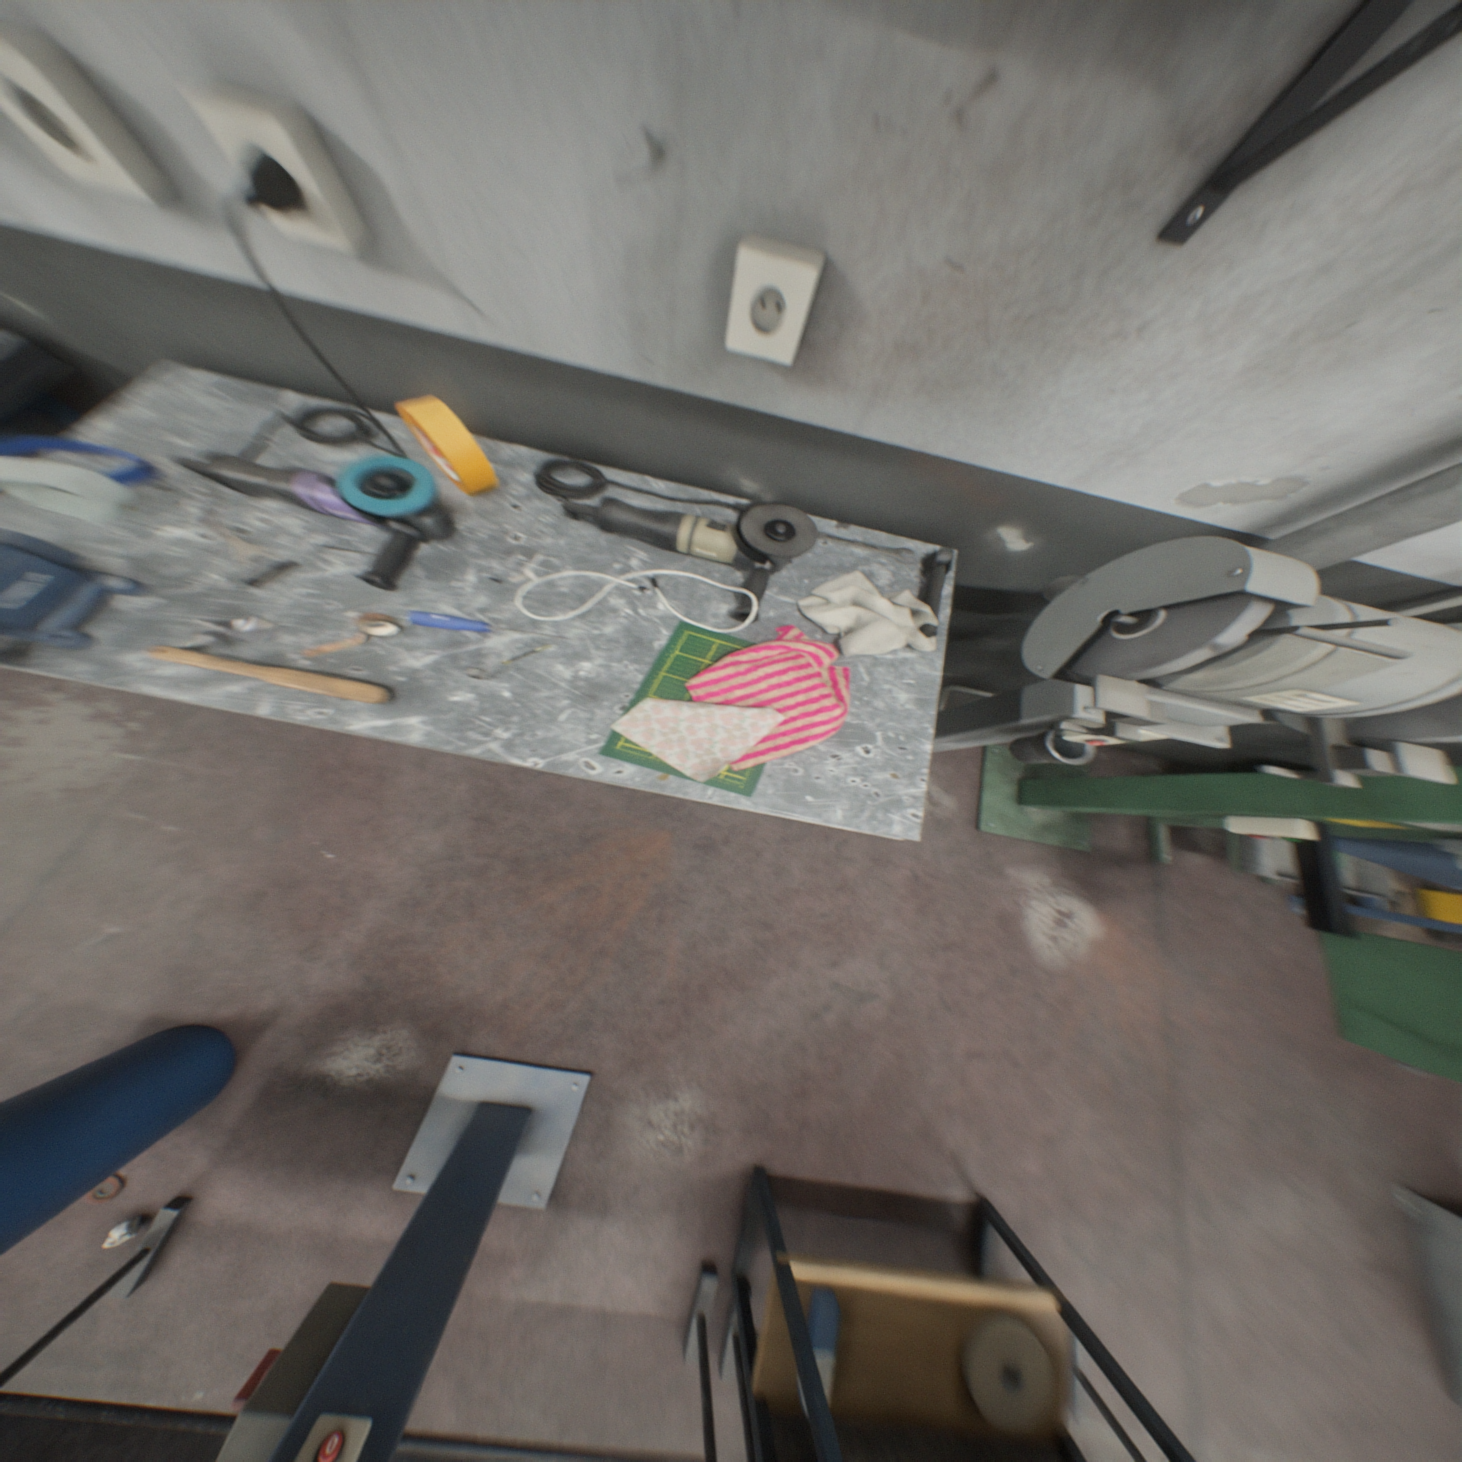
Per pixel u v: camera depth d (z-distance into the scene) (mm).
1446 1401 1044
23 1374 790
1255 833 864
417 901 1128
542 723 486
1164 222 307
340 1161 941
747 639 559
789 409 504
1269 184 283
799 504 654
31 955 993
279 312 506
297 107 332
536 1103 1005
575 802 1266
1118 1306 1026
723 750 491
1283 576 359
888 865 1320
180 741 1187
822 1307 778
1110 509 556
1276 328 352
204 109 323
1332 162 270
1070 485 533
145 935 1032
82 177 383
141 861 1081
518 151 334
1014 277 352
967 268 352
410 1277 640
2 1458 594
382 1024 1031
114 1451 616
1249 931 1397
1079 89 261
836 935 1231
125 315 551
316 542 528
